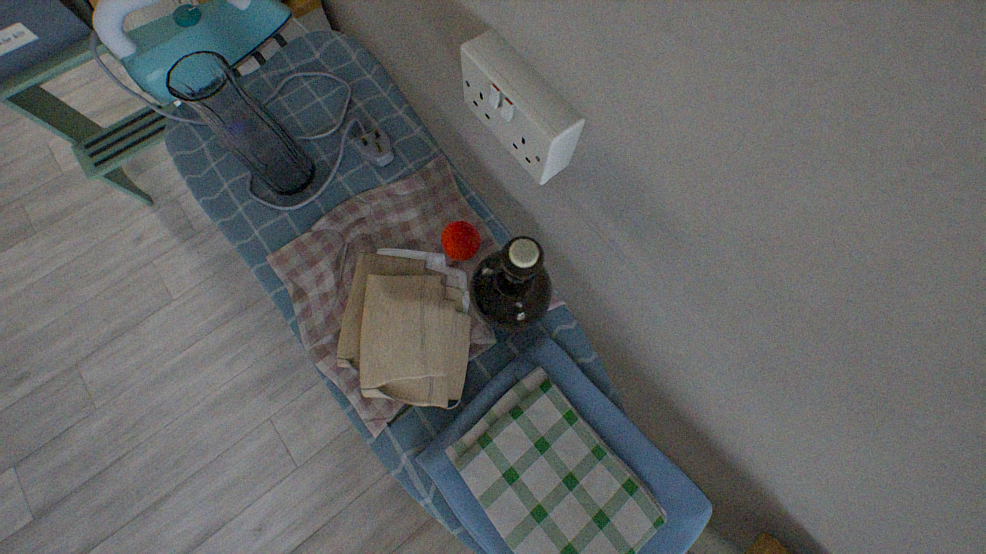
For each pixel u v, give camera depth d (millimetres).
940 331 218
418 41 578
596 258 530
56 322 1387
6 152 1597
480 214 587
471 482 451
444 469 469
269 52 857
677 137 287
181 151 618
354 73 666
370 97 651
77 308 1402
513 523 438
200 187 598
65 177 1563
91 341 1367
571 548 430
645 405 755
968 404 230
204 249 1473
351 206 588
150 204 1520
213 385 1324
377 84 659
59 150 1601
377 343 494
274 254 565
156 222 1506
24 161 1585
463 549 1184
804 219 244
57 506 1213
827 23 176
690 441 669
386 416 499
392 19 609
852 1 165
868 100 181
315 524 1202
